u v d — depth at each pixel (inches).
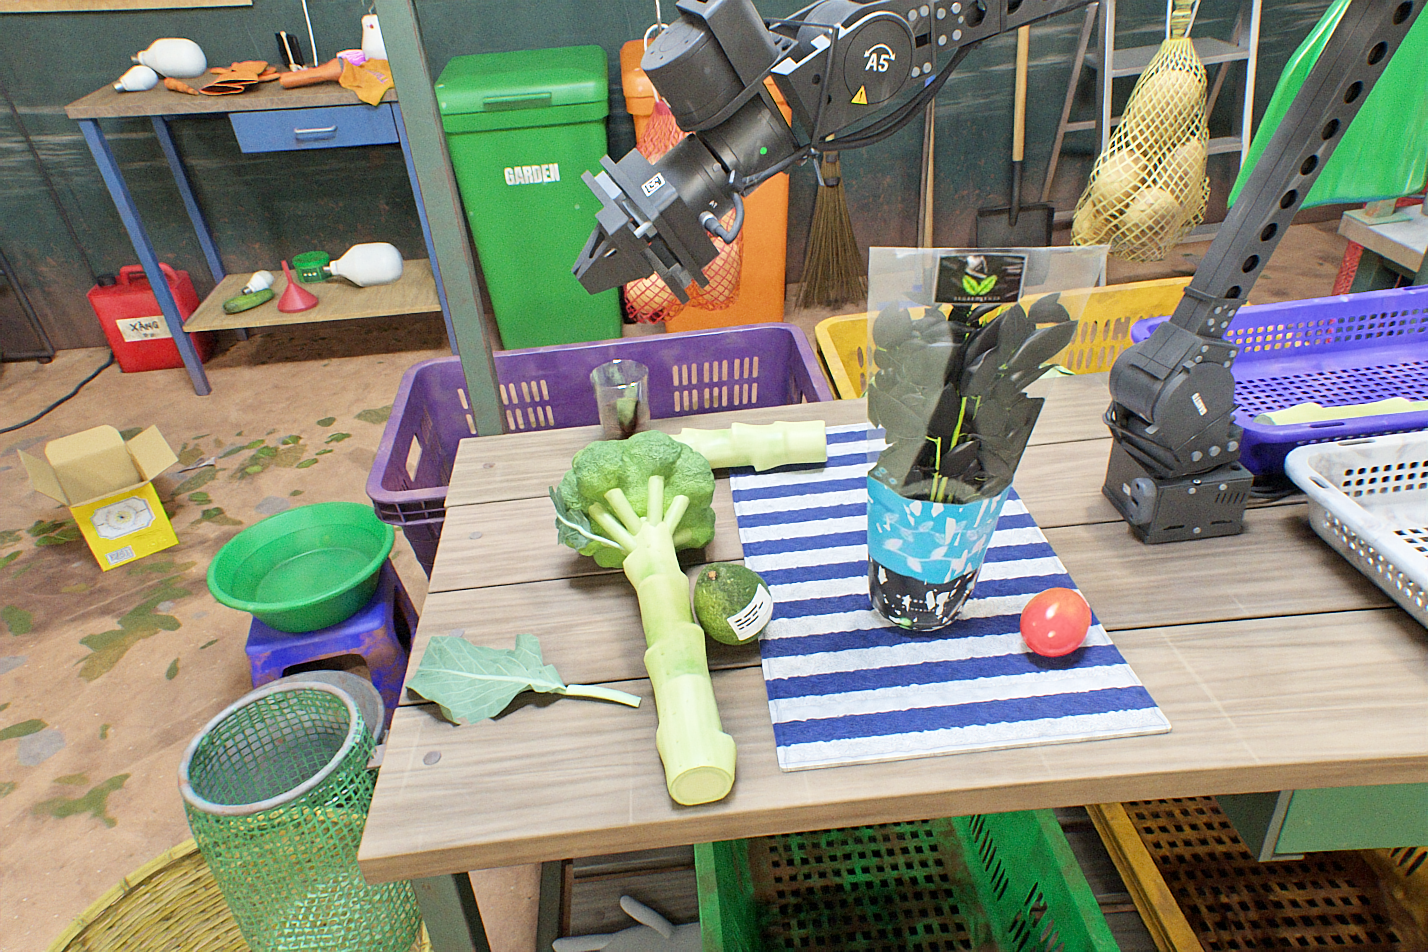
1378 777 30.74
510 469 47.04
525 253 116.42
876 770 30.75
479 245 115.65
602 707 33.77
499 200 112.44
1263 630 34.71
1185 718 31.73
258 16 121.38
